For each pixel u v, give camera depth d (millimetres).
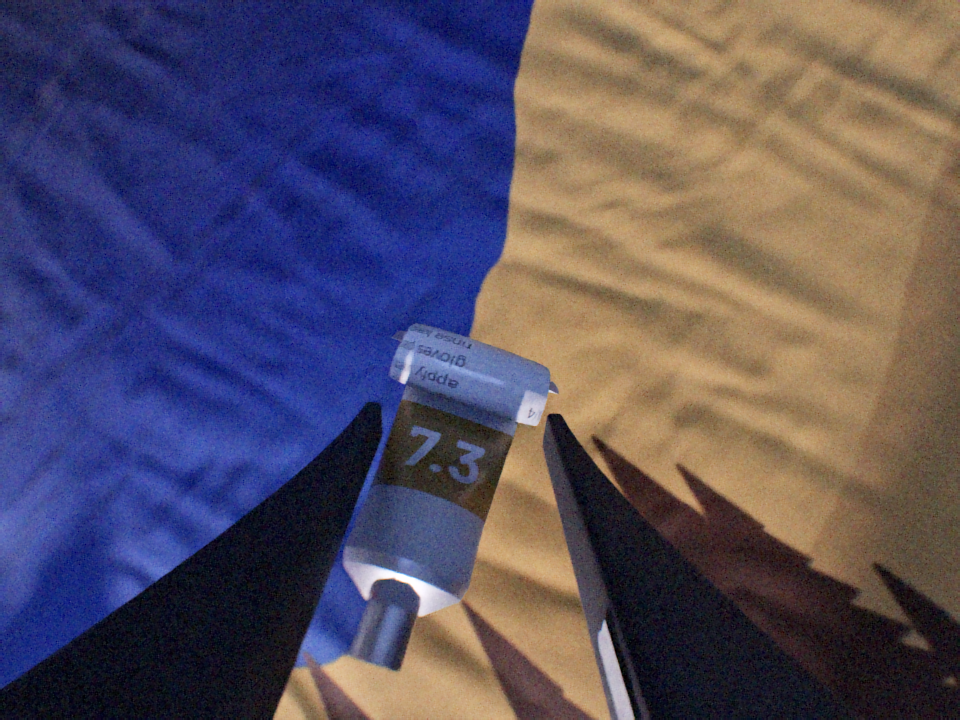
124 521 222
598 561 57
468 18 226
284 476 212
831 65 195
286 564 51
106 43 263
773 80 198
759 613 174
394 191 221
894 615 166
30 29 274
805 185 190
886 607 167
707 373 187
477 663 188
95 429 231
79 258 247
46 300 247
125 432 228
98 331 239
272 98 239
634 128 205
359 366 213
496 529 193
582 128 209
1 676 223
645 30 211
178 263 236
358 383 212
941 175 182
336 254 222
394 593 75
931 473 170
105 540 223
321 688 197
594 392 194
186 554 215
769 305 187
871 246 183
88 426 232
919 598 166
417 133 223
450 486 89
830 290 184
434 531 78
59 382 239
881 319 179
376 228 220
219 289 230
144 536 220
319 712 196
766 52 200
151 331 233
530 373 97
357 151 227
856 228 185
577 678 181
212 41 251
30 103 267
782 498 177
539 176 210
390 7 235
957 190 181
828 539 173
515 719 183
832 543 173
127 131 252
